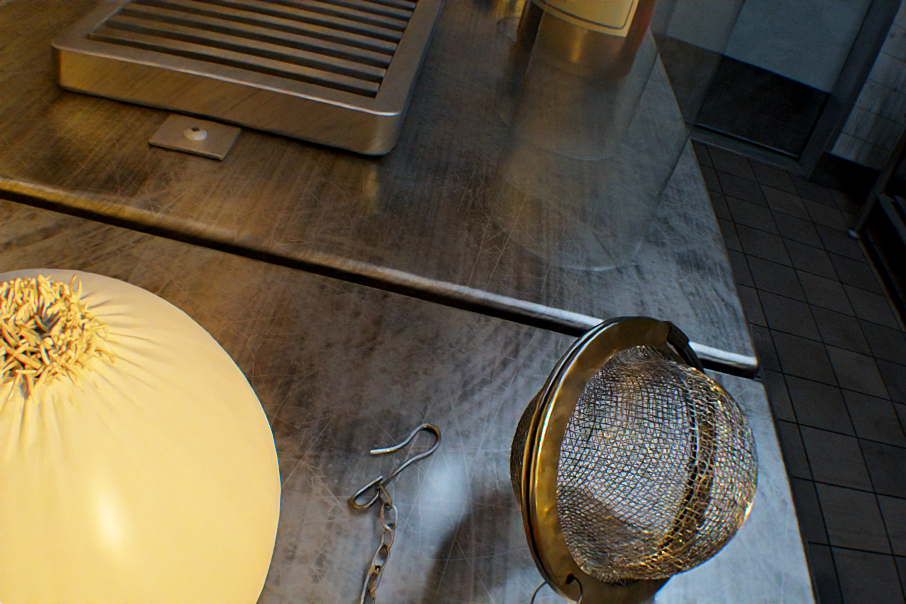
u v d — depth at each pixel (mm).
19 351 100
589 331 173
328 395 215
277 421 204
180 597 108
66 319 103
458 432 216
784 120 2494
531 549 163
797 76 2393
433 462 206
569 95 410
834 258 2111
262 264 250
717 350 273
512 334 253
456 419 220
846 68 2315
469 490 202
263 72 311
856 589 1231
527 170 336
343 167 304
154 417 110
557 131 373
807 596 199
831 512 1360
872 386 1691
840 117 2324
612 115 404
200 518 112
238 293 237
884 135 2342
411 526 190
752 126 2523
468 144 341
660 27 2351
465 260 277
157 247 244
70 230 240
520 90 400
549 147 358
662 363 173
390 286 264
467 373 235
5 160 260
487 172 327
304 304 240
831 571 1252
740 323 288
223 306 231
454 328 248
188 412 116
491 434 219
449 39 432
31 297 105
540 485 160
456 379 232
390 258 268
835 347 1772
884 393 1683
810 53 2337
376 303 249
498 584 183
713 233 335
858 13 2227
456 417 220
